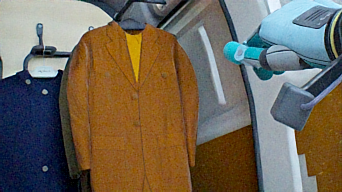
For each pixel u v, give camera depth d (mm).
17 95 2332
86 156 2003
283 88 372
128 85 2229
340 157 1533
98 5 2789
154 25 2570
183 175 2154
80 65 2158
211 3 2231
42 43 2540
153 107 2249
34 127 2319
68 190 2305
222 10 2069
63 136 2189
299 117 361
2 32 2521
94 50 2206
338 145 1545
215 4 2235
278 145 1806
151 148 2179
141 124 2199
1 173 2175
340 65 396
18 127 2287
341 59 398
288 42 483
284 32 489
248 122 2063
